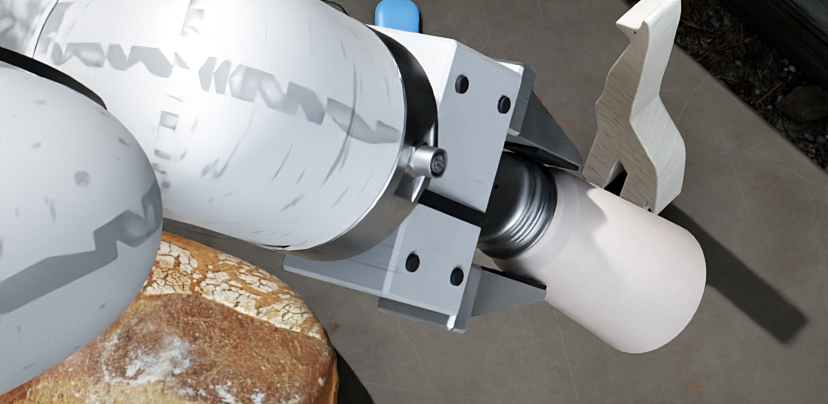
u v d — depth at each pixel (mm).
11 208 437
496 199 707
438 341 909
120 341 786
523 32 983
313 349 833
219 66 512
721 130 977
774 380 927
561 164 721
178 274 822
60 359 466
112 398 773
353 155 555
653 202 913
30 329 443
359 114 555
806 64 2057
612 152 907
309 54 534
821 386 929
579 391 910
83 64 526
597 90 976
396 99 575
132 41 517
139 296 803
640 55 814
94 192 457
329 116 542
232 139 515
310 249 583
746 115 983
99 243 457
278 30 525
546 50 981
